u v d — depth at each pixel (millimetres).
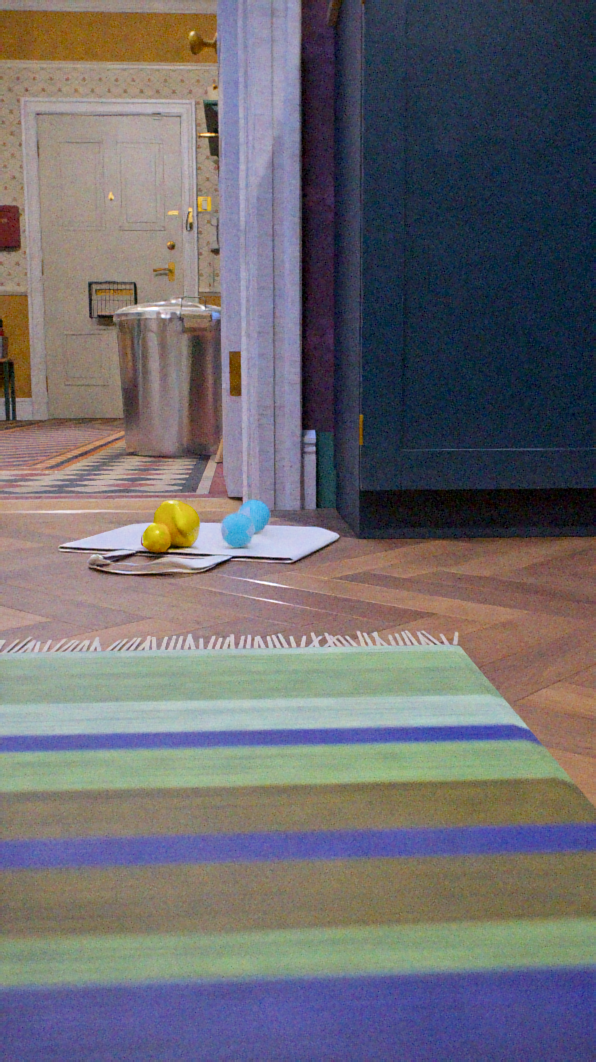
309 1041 359
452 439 1502
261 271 1861
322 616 1039
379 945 420
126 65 6785
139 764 621
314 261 1885
